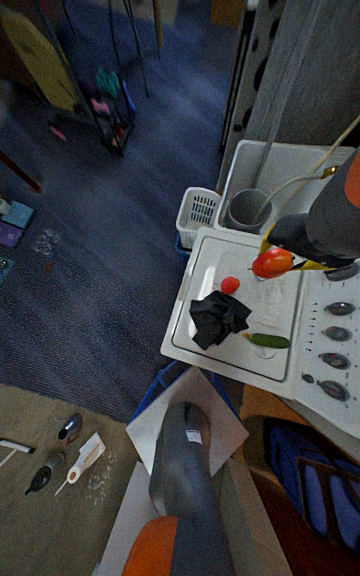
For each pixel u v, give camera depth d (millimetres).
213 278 569
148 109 2016
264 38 906
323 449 1019
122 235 1684
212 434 588
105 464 1257
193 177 1796
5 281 1624
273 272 281
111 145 1833
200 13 2223
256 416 1269
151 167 1852
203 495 353
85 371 1402
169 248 1624
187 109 1987
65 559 1179
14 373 1431
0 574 1193
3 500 1260
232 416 596
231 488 1061
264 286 552
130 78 2112
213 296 519
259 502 993
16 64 1791
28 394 1392
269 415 1267
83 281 1590
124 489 1221
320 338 460
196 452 428
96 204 1780
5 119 2044
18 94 2110
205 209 1374
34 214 1767
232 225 751
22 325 1520
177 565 238
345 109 886
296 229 181
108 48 2204
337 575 880
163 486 402
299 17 733
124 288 1553
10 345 1485
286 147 733
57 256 1663
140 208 1745
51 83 1756
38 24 1906
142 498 1028
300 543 918
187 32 2189
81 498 1228
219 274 571
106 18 2281
